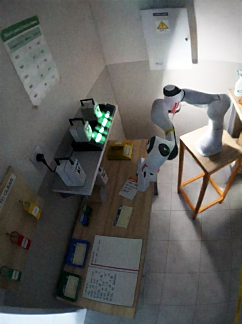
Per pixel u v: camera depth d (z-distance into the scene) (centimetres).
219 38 121.1
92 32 131.0
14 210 62.9
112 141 154.4
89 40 127.2
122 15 124.3
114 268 88.5
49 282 79.6
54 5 75.6
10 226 59.6
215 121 99.7
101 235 104.1
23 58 64.4
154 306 124.7
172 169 218.7
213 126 109.6
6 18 47.4
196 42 131.2
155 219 183.3
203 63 145.5
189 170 212.5
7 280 50.9
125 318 120.7
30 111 74.6
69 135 109.5
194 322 104.0
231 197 177.0
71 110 110.5
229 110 177.4
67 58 100.2
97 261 92.6
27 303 58.9
